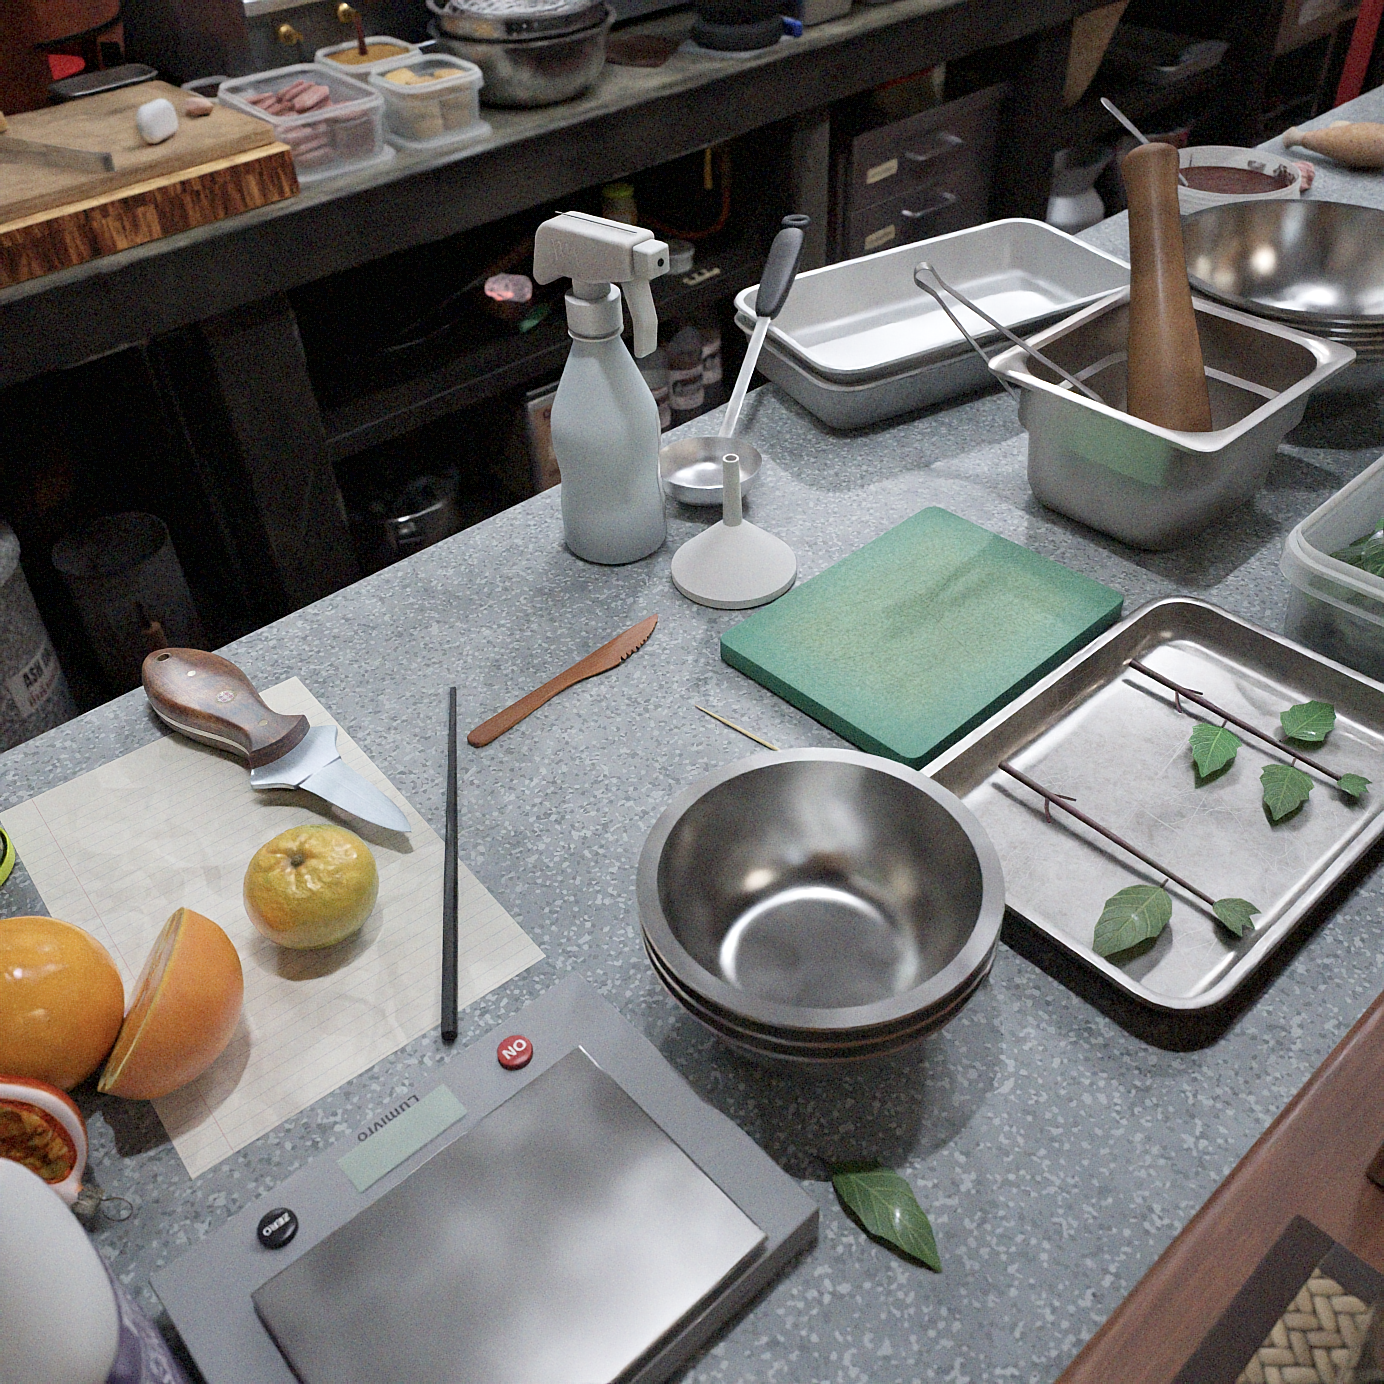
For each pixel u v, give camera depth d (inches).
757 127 91.02
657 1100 20.42
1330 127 51.57
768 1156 19.63
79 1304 14.11
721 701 28.87
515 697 29.26
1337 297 39.10
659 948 19.84
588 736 28.18
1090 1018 22.25
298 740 27.38
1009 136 107.93
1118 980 21.66
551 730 28.37
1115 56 130.67
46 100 74.52
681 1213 18.67
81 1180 20.72
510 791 26.99
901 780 22.40
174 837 26.36
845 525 33.97
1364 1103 18.47
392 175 69.34
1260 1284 16.49
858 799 23.11
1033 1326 18.42
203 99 67.33
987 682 28.10
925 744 26.71
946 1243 19.38
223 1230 19.08
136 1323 15.68
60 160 61.78
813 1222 19.14
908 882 22.92
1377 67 143.99
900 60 90.79
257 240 65.58
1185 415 32.34
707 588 31.33
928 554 31.81
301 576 78.50
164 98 70.25
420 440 99.51
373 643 30.97
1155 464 30.19
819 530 33.84
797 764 22.88
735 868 23.30
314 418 73.97
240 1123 21.36
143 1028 20.00
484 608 31.85
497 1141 19.65
